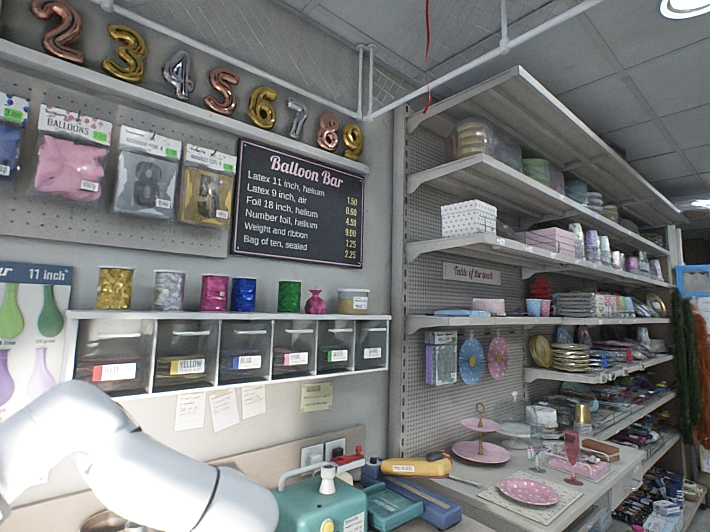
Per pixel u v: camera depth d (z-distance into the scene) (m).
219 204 1.035
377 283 1.523
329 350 1.213
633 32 1.393
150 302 0.989
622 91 1.765
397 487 1.121
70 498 0.838
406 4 1.301
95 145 0.886
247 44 1.225
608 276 2.430
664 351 2.915
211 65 1.141
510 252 1.535
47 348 0.841
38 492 0.821
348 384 1.391
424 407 1.548
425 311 1.595
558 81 1.704
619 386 2.721
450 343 1.691
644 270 2.767
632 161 2.565
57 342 0.853
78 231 0.885
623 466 1.495
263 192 1.209
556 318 1.945
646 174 2.801
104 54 0.961
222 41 1.170
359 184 1.480
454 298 1.734
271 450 1.153
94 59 0.946
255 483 0.600
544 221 2.113
